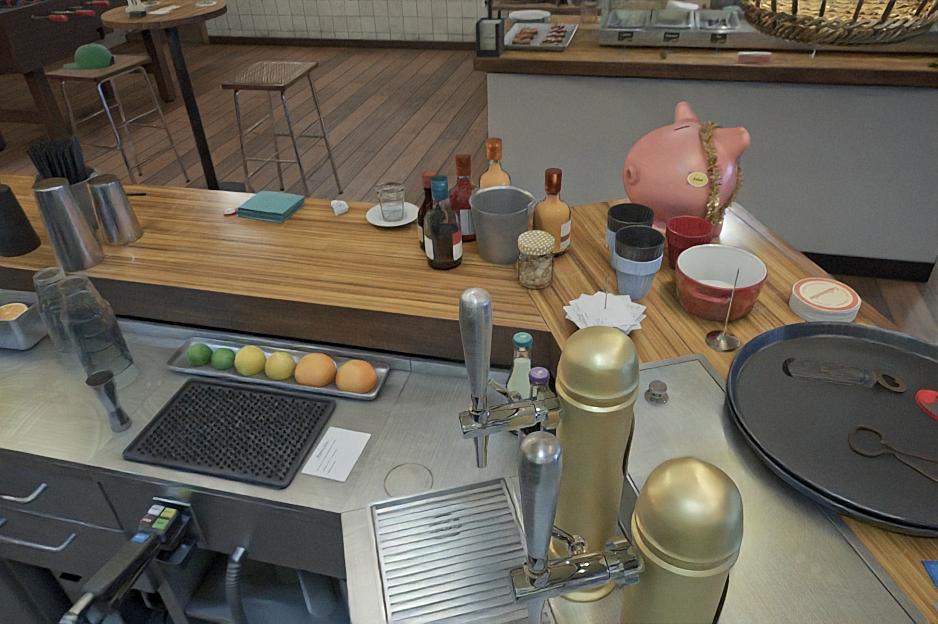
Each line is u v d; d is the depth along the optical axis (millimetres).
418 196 3941
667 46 2846
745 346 1041
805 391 981
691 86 2798
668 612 574
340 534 1043
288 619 1360
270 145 4708
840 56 2629
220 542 1148
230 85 3321
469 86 5665
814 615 720
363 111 5235
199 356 1290
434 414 1170
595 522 797
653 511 534
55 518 1248
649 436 942
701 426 954
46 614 1575
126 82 6150
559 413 723
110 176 1431
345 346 1617
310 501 1024
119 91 5923
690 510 517
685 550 524
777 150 2857
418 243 1424
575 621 852
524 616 831
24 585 1505
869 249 2999
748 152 2891
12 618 1585
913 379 996
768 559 777
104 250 1450
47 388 1266
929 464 862
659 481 542
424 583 873
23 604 1534
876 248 2989
